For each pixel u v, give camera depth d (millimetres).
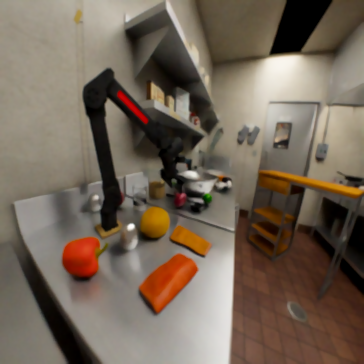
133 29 639
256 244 1899
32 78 361
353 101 1688
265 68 2207
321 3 1175
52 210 454
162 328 219
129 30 645
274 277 1426
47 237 388
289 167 2322
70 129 491
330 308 1076
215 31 1832
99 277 294
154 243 426
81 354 437
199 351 193
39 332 183
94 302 243
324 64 1810
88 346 183
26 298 223
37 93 380
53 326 492
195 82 1171
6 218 345
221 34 1871
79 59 479
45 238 382
